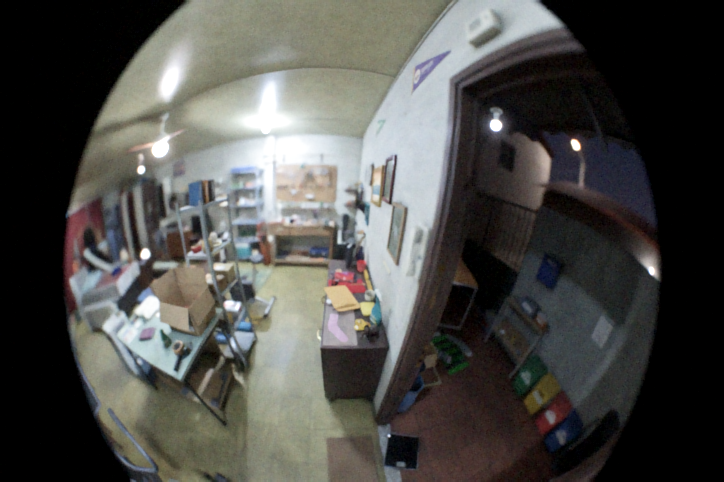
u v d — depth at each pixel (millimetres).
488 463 804
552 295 1331
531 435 854
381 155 1533
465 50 270
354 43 601
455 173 500
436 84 497
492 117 1017
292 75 930
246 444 888
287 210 3586
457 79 356
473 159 470
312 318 2423
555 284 1290
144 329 666
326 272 3622
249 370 1531
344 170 3396
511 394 1396
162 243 1760
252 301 2215
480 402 1404
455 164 486
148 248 2613
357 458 1005
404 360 868
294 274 3406
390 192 1177
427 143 654
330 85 1169
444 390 1594
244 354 1584
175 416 724
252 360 1648
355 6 298
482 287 2877
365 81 1085
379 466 953
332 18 378
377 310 1222
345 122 2285
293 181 3329
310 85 1143
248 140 2784
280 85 1058
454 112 426
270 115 1774
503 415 1197
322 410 1354
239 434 937
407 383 960
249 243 3489
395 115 1073
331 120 2204
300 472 831
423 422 1297
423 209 731
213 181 1010
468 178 501
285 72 865
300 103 1534
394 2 253
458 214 562
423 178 718
